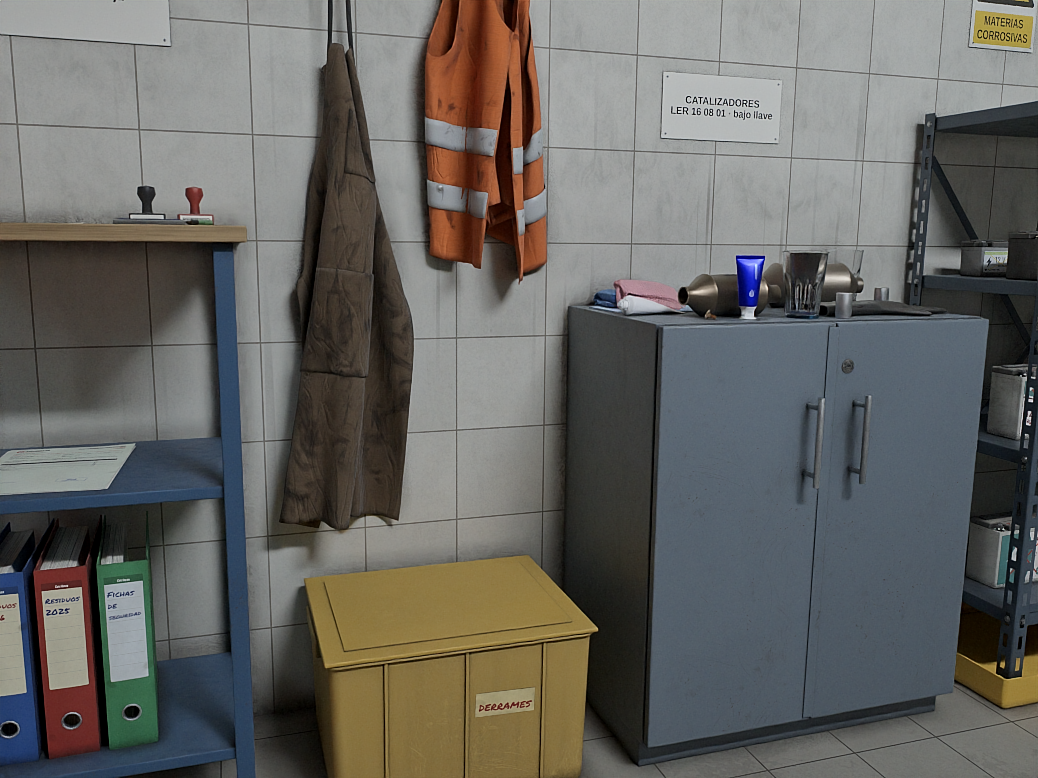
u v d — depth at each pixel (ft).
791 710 5.836
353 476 5.749
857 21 6.835
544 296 6.410
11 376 5.432
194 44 5.449
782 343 5.363
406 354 5.920
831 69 6.832
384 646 5.091
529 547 6.693
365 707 5.012
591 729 6.131
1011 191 7.550
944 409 5.826
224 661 5.895
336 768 5.052
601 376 5.951
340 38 5.703
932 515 5.939
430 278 6.132
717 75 6.549
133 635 4.816
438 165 5.843
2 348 5.392
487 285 6.266
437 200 5.894
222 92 5.540
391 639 5.158
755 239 6.866
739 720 5.718
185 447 5.487
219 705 5.344
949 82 7.182
